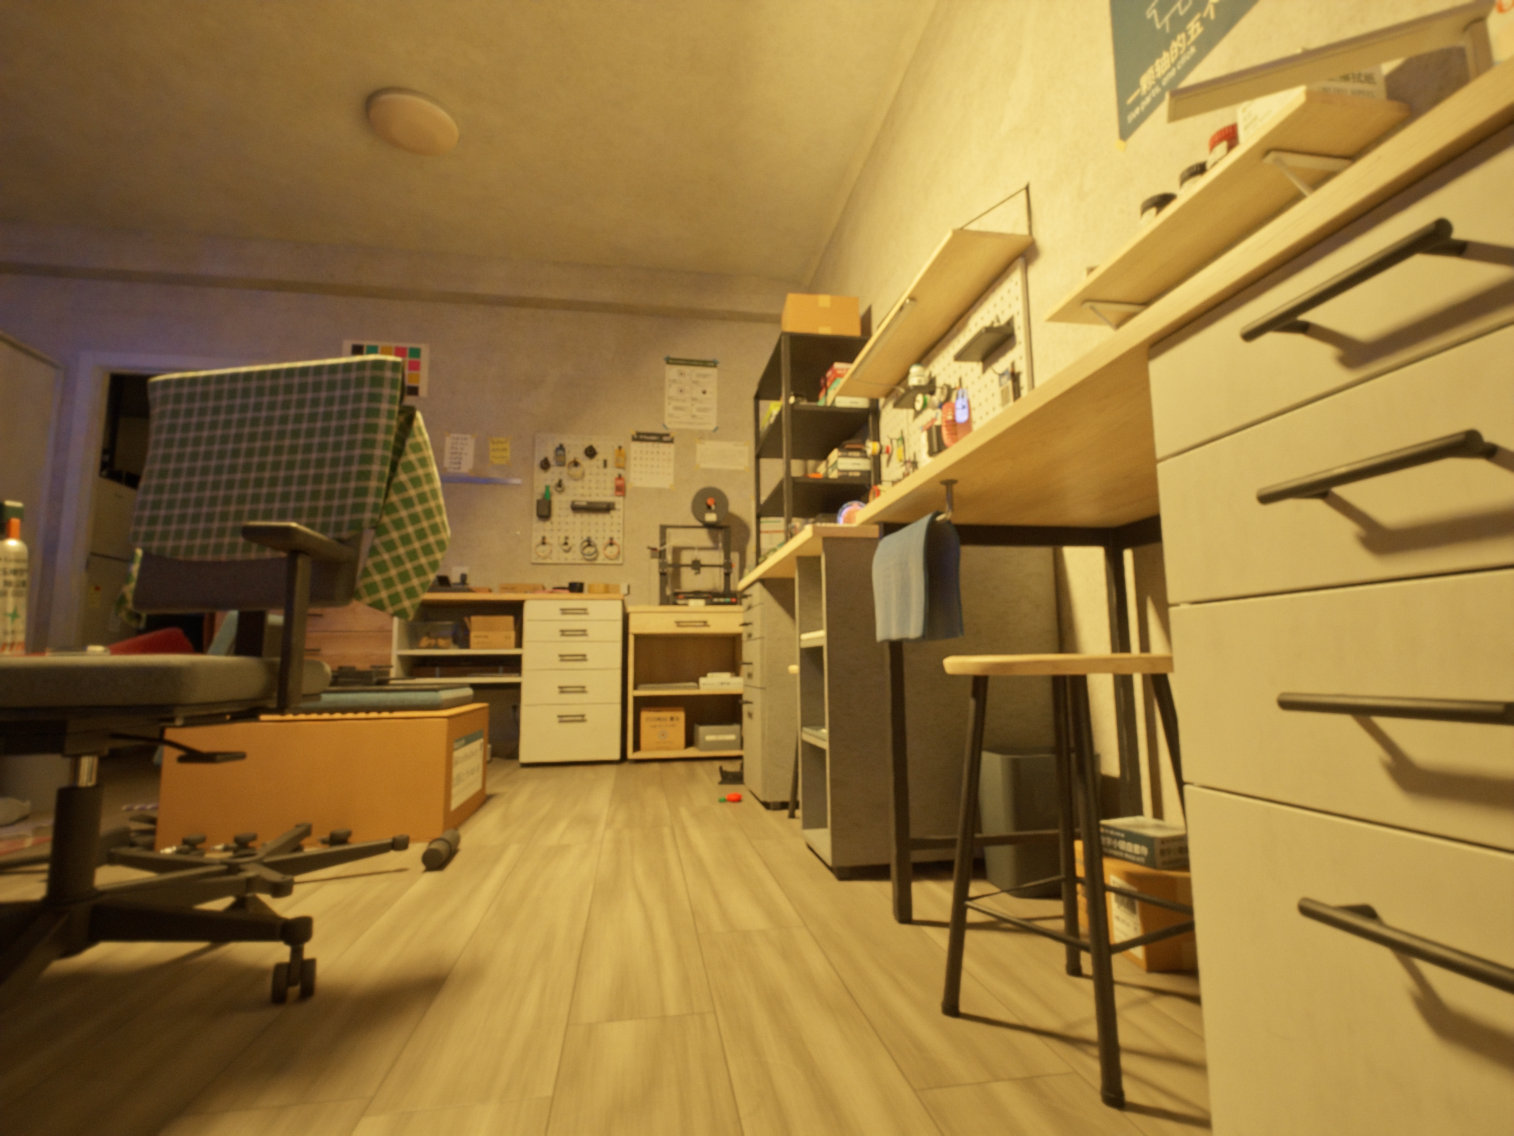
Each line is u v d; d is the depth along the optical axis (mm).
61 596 3739
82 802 1063
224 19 2656
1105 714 1615
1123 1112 773
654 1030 960
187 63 2846
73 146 3285
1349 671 463
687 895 1525
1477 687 392
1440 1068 408
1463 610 400
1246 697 541
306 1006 1042
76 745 1010
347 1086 840
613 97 3043
